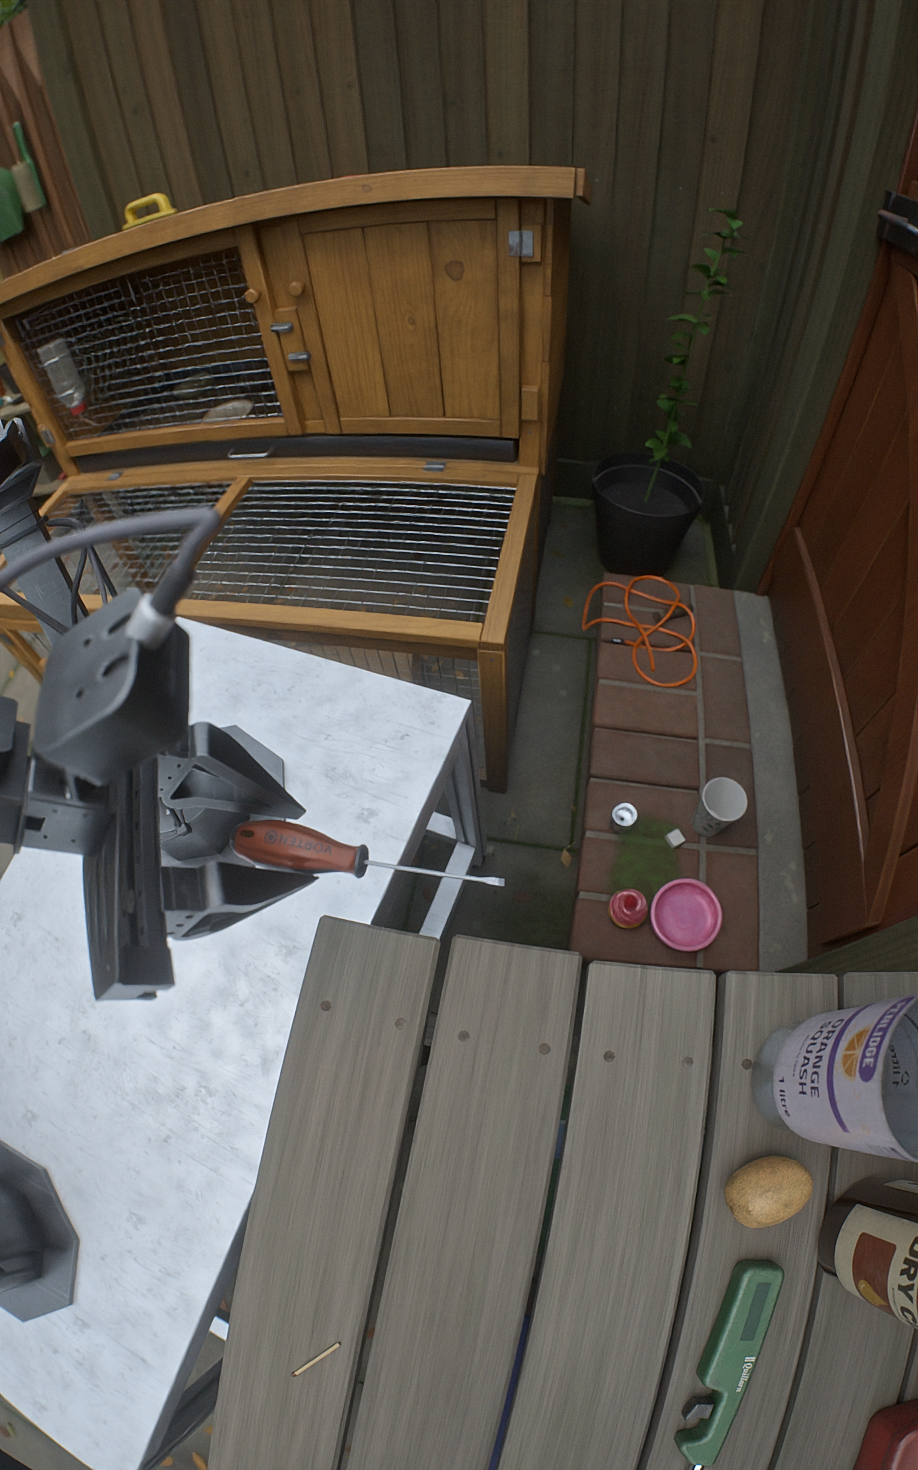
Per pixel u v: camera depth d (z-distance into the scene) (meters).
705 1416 0.152
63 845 0.185
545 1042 0.308
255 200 0.580
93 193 0.924
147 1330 0.276
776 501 1.065
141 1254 0.324
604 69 0.696
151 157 0.878
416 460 1.043
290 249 0.680
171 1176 0.375
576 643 1.415
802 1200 0.208
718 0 0.506
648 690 1.136
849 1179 0.239
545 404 0.899
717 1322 0.194
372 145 0.903
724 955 0.842
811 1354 0.173
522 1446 0.156
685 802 0.998
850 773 0.753
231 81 0.732
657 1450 0.146
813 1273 0.207
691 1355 0.187
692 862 0.935
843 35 0.423
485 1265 0.231
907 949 0.460
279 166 0.941
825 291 0.716
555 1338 0.202
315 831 0.280
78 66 0.606
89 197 0.932
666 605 1.265
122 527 0.121
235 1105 0.420
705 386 1.330
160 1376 0.247
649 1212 0.245
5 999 0.455
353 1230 0.243
